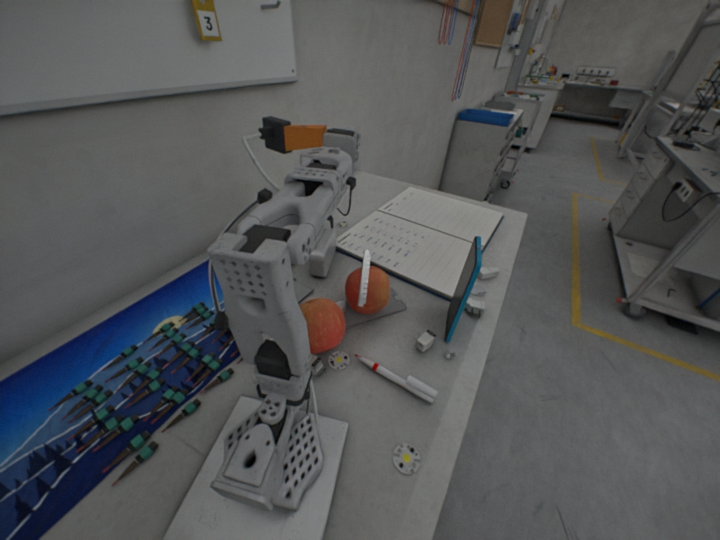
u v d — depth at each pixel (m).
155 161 0.469
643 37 5.567
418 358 0.418
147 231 0.499
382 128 1.097
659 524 0.940
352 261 0.601
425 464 0.311
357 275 0.442
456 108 1.858
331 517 0.274
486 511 0.966
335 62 0.744
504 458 1.096
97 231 0.435
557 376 1.381
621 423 1.207
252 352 0.251
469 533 0.920
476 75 1.985
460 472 1.056
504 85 3.144
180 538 0.249
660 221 2.015
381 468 0.307
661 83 3.743
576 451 1.119
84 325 0.448
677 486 1.027
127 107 0.410
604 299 1.824
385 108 1.060
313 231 0.218
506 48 2.437
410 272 0.559
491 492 1.009
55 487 0.283
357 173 1.011
